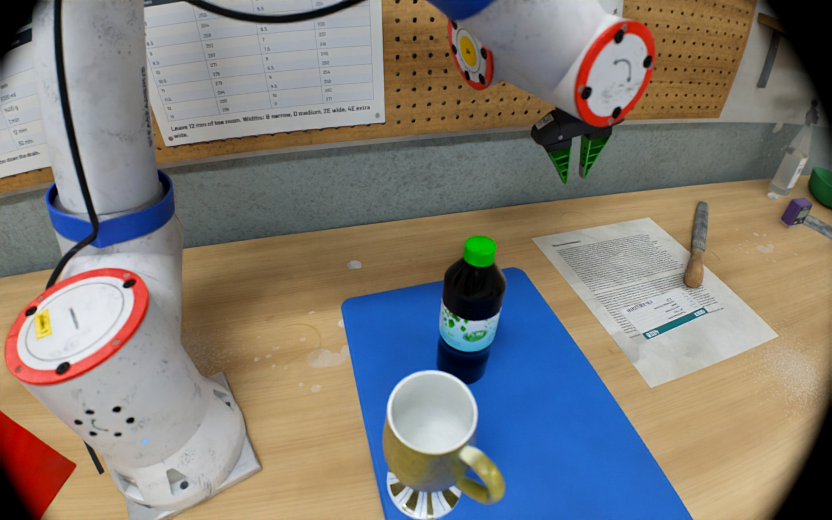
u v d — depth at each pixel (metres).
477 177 0.752
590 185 0.826
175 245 0.401
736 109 0.769
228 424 0.393
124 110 0.290
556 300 0.592
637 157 0.802
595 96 0.278
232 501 0.379
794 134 0.855
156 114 0.531
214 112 0.550
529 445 0.422
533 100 0.649
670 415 0.445
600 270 0.641
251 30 0.492
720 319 0.556
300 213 0.720
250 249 0.687
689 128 0.779
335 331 0.549
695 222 0.736
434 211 0.783
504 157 0.735
